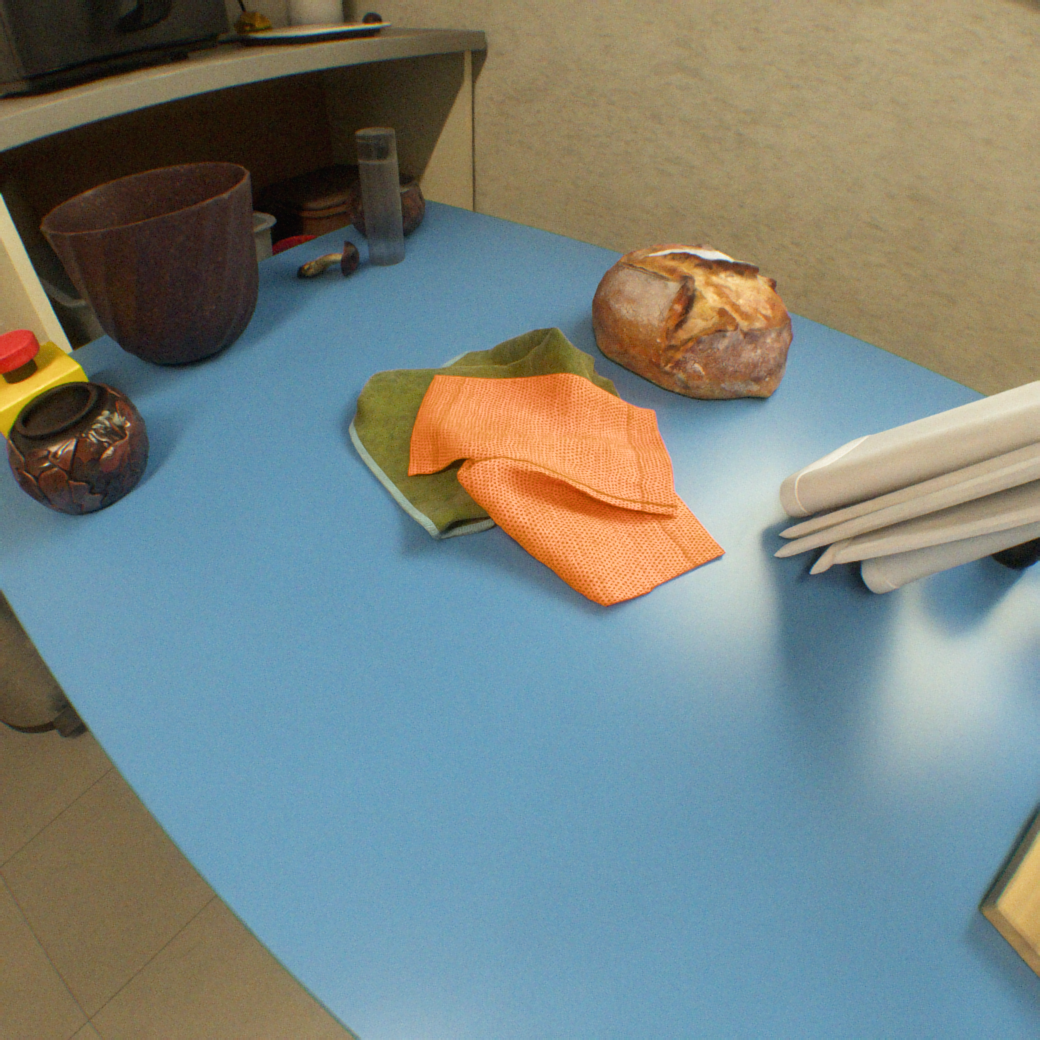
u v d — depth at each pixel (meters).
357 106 1.012
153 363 0.442
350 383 0.419
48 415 0.304
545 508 0.312
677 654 0.270
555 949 0.184
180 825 0.208
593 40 0.723
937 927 0.179
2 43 0.446
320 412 0.395
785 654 0.269
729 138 0.704
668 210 0.826
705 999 0.170
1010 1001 0.154
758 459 0.370
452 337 0.466
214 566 0.301
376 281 0.540
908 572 0.252
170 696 0.248
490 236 0.625
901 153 0.581
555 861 0.206
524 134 0.889
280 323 0.483
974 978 0.163
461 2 0.792
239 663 0.262
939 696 0.250
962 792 0.216
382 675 0.261
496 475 0.307
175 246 0.344
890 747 0.234
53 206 0.757
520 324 0.483
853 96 0.576
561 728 0.245
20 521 0.319
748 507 0.339
